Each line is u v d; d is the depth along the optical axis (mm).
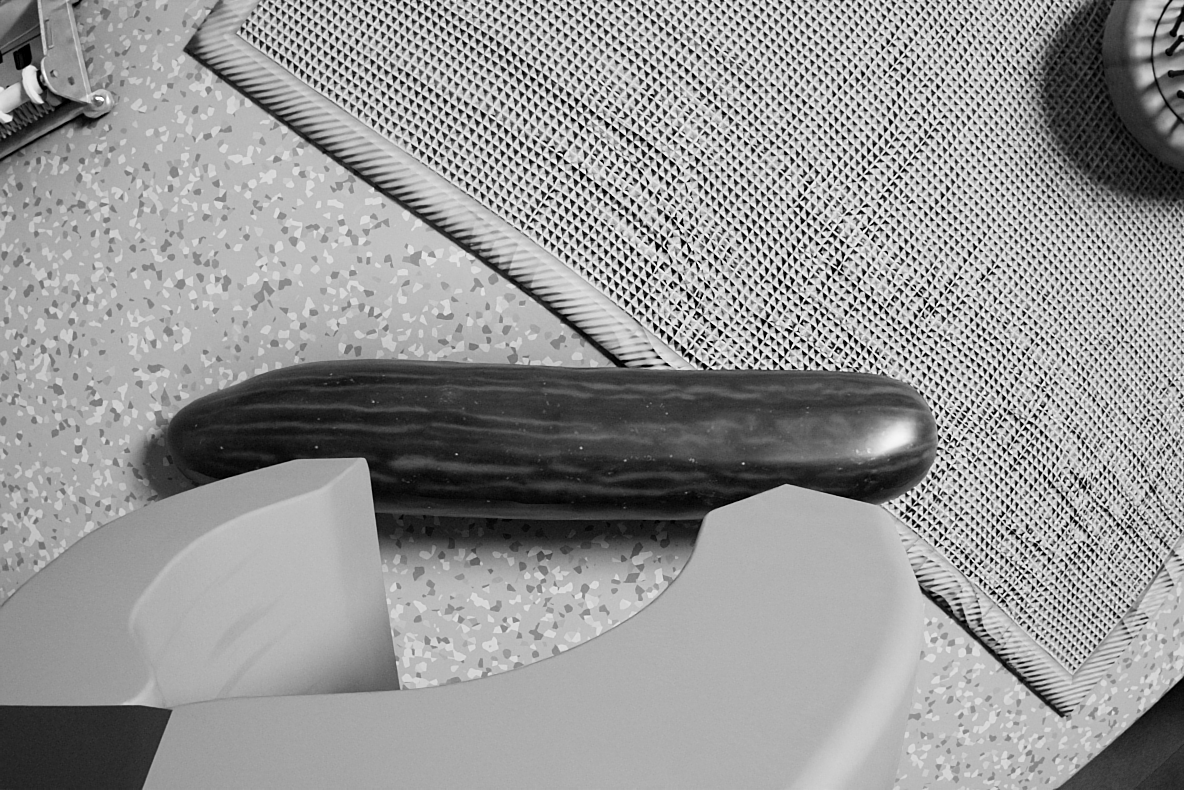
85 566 89
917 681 264
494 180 242
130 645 75
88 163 238
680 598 85
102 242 241
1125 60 219
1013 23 241
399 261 245
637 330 247
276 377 223
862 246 247
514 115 240
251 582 108
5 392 245
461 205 242
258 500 114
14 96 208
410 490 214
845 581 91
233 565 104
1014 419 254
